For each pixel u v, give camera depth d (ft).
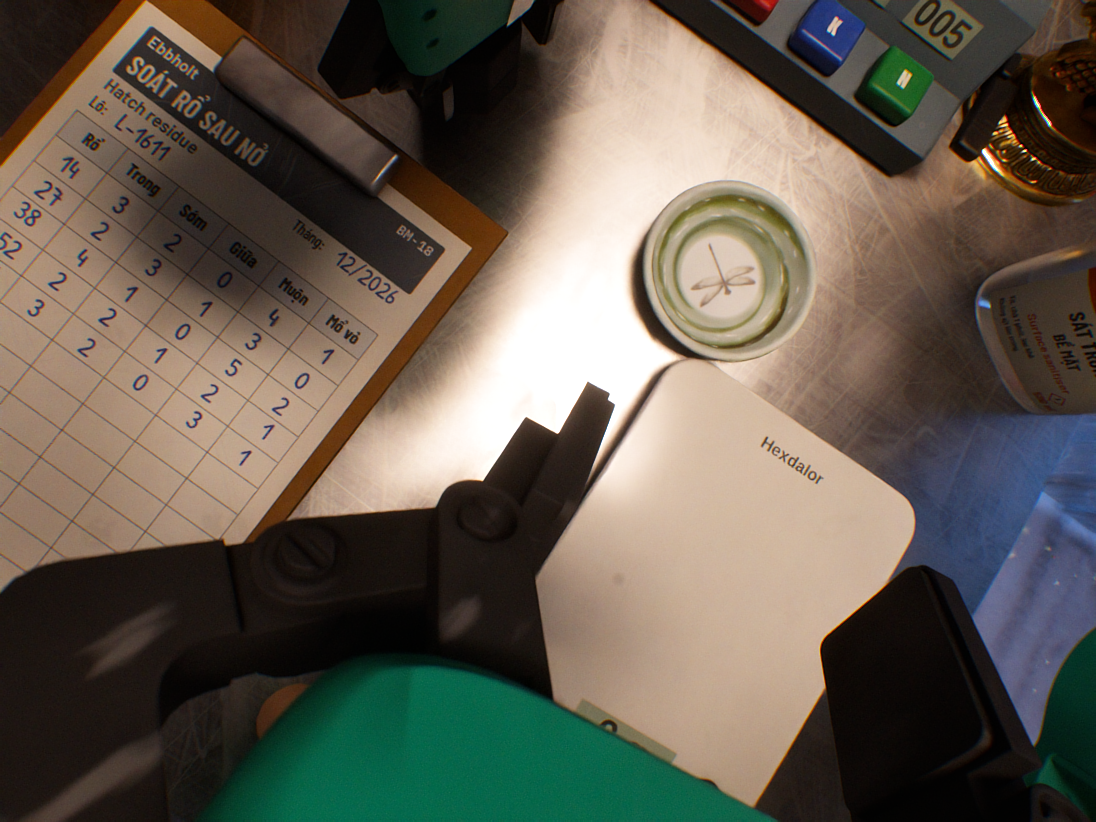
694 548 0.978
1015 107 1.051
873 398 1.081
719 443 0.986
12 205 0.912
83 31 0.938
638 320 1.034
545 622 0.949
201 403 0.940
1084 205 1.138
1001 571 4.349
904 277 1.092
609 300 1.029
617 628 0.962
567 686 0.952
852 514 1.011
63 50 0.934
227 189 0.949
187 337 0.939
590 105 1.030
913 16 0.948
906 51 0.985
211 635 0.184
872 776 0.304
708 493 0.982
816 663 1.000
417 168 0.985
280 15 0.973
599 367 1.025
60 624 0.169
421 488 0.989
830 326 1.074
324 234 0.965
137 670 0.168
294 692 0.936
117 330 0.927
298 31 0.976
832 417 1.072
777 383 1.061
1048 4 0.908
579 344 1.022
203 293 0.943
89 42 0.930
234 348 0.947
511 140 1.013
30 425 0.911
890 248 1.090
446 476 0.993
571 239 1.023
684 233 1.011
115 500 0.924
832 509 1.007
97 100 0.928
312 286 0.962
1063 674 1.104
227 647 0.193
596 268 1.027
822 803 1.060
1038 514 4.391
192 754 0.942
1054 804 0.251
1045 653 4.383
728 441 0.987
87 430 0.920
